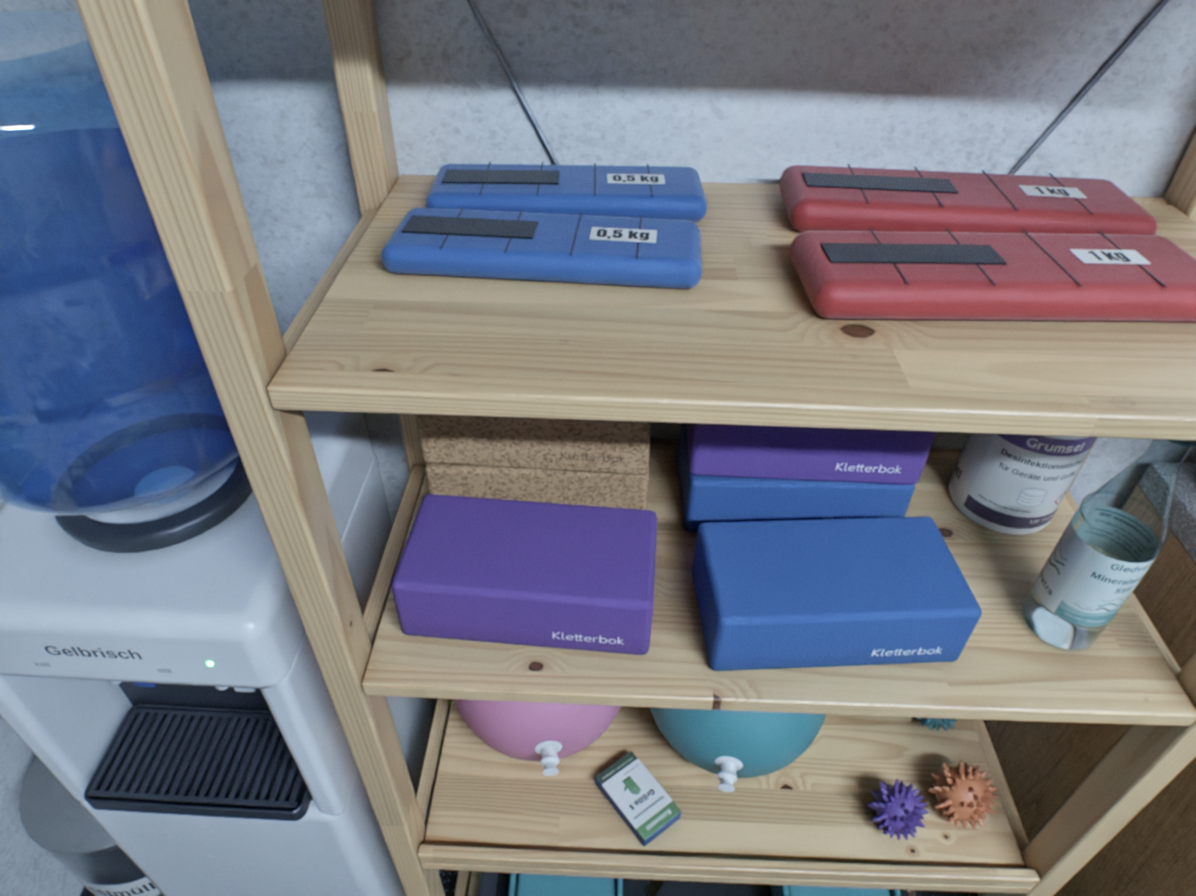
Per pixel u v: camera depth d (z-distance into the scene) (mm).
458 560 685
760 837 942
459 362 491
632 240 575
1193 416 456
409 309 541
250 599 643
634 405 465
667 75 682
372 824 950
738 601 653
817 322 534
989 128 700
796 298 560
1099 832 801
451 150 733
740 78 682
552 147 727
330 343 506
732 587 665
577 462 765
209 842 892
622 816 953
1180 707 661
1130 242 573
